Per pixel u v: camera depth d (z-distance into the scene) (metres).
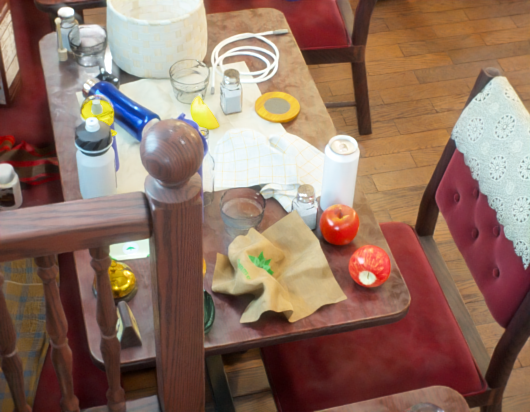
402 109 3.369
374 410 1.786
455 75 3.505
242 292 1.906
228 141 2.222
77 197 2.125
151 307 1.929
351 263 1.951
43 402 2.033
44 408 2.024
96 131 1.982
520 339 2.085
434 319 2.231
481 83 2.207
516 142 2.108
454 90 3.447
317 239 2.019
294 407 2.098
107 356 1.661
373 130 3.290
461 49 3.609
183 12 2.522
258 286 1.882
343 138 2.037
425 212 2.439
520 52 3.609
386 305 1.951
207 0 3.058
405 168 3.170
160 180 1.407
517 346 2.100
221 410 2.470
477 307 2.792
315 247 1.993
